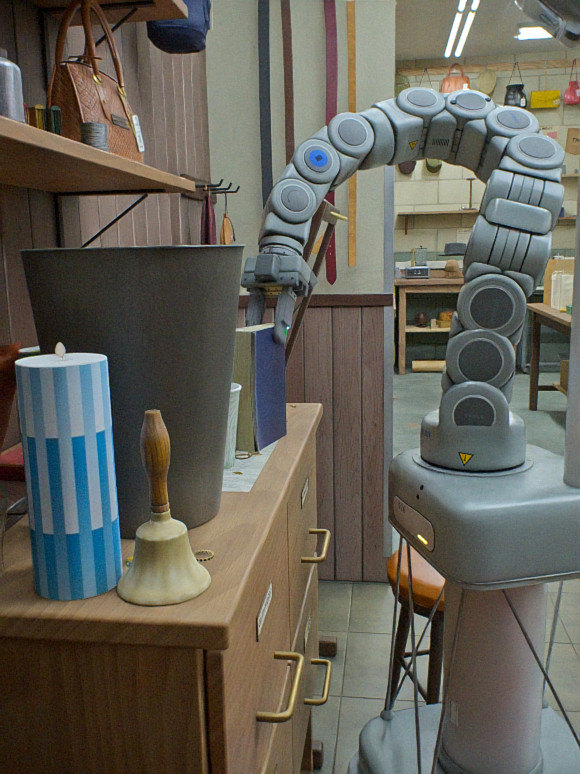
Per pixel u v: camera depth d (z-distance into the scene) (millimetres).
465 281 1101
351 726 1804
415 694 1193
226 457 977
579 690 1929
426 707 1462
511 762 1214
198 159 2240
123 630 590
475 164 1235
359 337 2422
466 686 1214
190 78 2146
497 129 1171
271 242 1114
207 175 2353
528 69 6641
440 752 1293
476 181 6893
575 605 2382
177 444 729
